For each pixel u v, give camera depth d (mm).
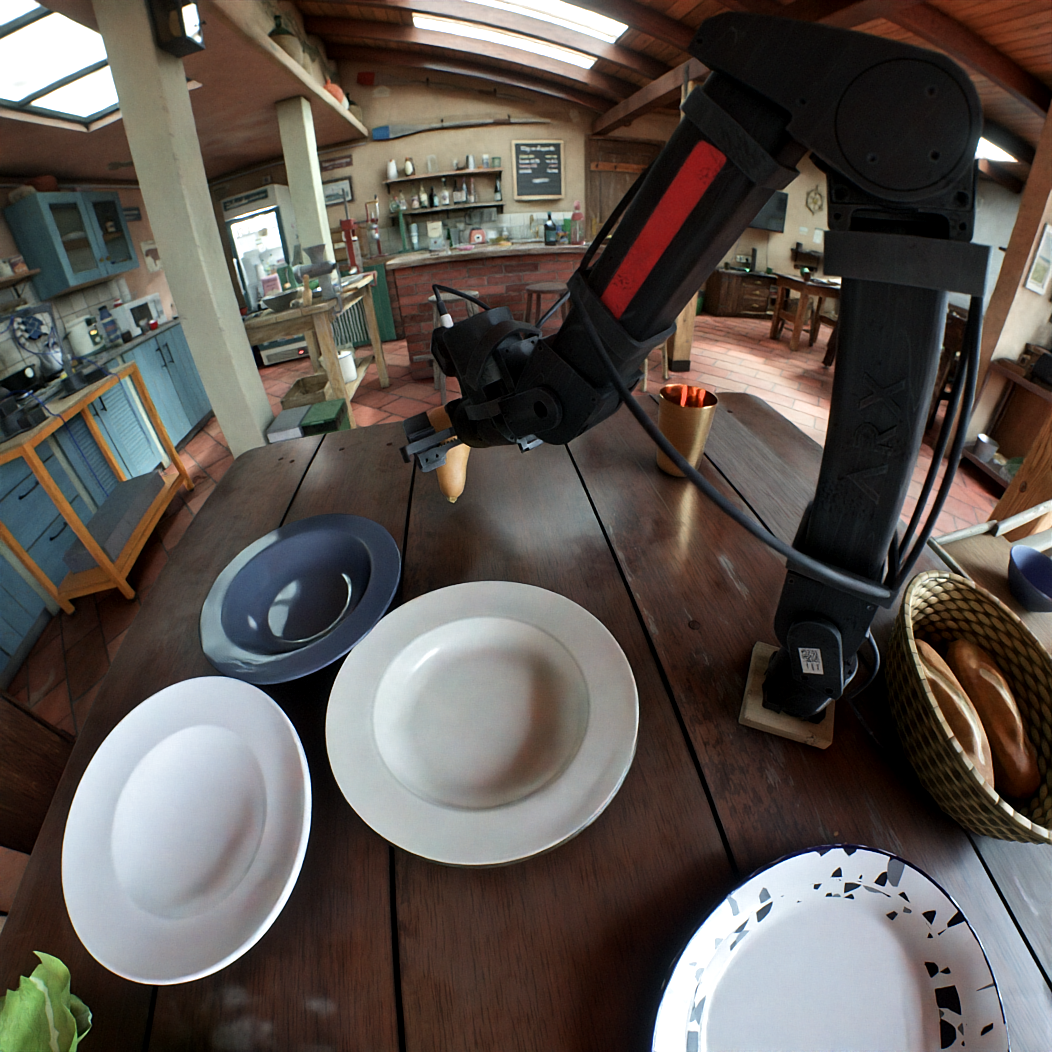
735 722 310
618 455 625
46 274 1394
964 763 186
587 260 223
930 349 127
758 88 101
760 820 247
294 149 1932
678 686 341
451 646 366
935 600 326
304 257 2444
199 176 994
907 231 121
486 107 3103
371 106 2881
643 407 756
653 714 322
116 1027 112
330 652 323
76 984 122
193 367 2627
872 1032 121
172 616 403
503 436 345
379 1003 163
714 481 569
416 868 234
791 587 234
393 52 2349
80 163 1344
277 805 233
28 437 893
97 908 146
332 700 293
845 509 192
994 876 167
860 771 260
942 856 192
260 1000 151
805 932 180
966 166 74
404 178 3320
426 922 206
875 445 165
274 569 429
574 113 3246
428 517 527
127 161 1645
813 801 250
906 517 1677
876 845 214
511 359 312
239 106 1569
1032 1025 91
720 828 250
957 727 231
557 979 179
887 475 168
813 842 227
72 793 228
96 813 197
